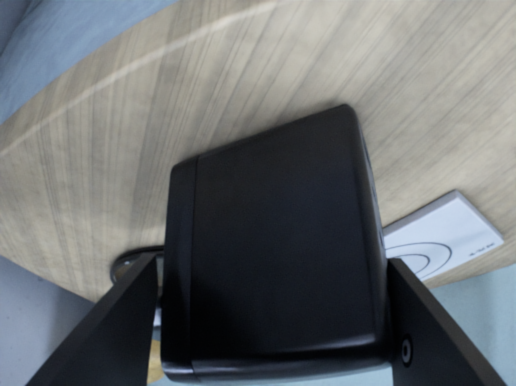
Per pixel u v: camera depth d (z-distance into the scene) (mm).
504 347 266
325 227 93
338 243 90
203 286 102
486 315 286
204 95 106
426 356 71
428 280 290
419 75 100
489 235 200
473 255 229
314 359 83
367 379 309
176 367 97
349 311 83
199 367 94
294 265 93
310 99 110
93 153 124
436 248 208
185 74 98
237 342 91
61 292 304
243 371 90
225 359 91
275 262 96
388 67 98
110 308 71
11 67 179
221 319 96
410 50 93
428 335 71
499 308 283
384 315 80
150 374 320
